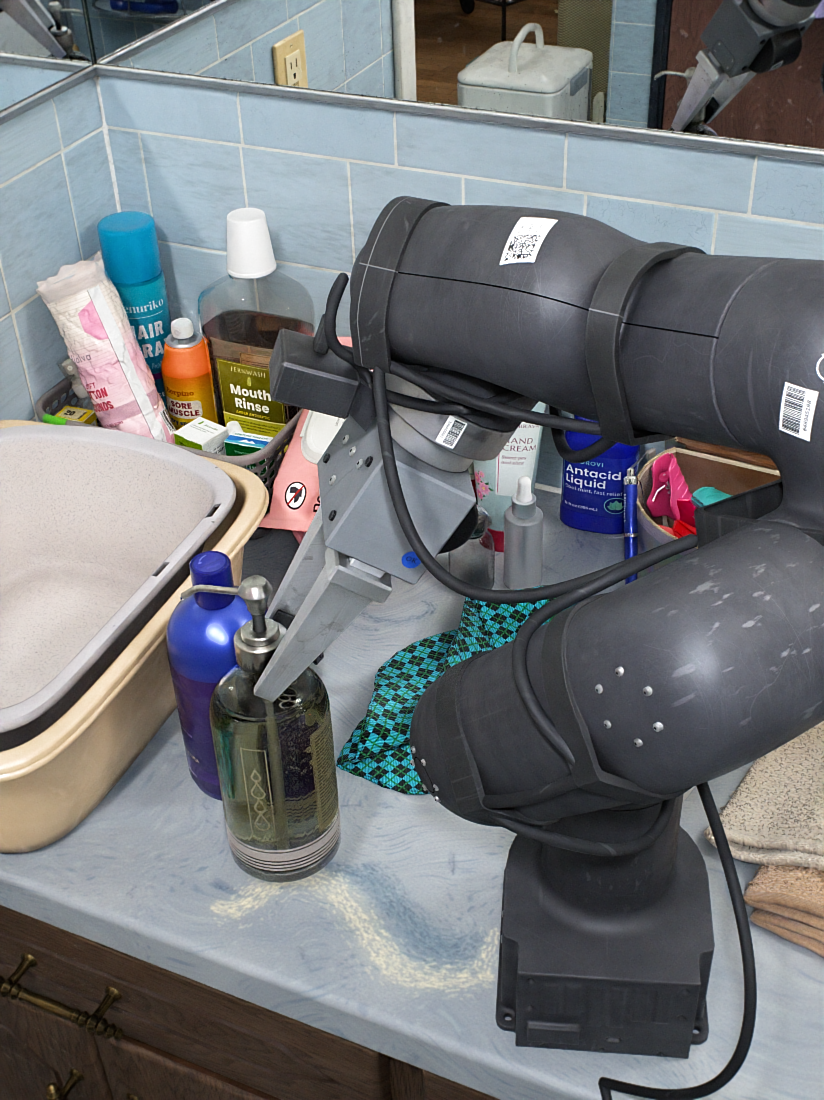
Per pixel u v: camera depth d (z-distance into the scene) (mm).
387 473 631
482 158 1120
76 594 1138
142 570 1147
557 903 799
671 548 549
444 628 1127
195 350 1282
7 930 994
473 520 739
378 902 901
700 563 491
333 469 749
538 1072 798
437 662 1088
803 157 1005
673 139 1038
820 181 1016
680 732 472
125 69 1207
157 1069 1024
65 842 951
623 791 509
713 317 520
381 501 700
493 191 1133
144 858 937
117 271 1254
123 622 936
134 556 1147
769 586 477
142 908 903
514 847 839
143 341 1296
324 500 741
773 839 905
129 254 1242
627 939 782
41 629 1102
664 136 1039
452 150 1127
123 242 1235
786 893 868
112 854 941
